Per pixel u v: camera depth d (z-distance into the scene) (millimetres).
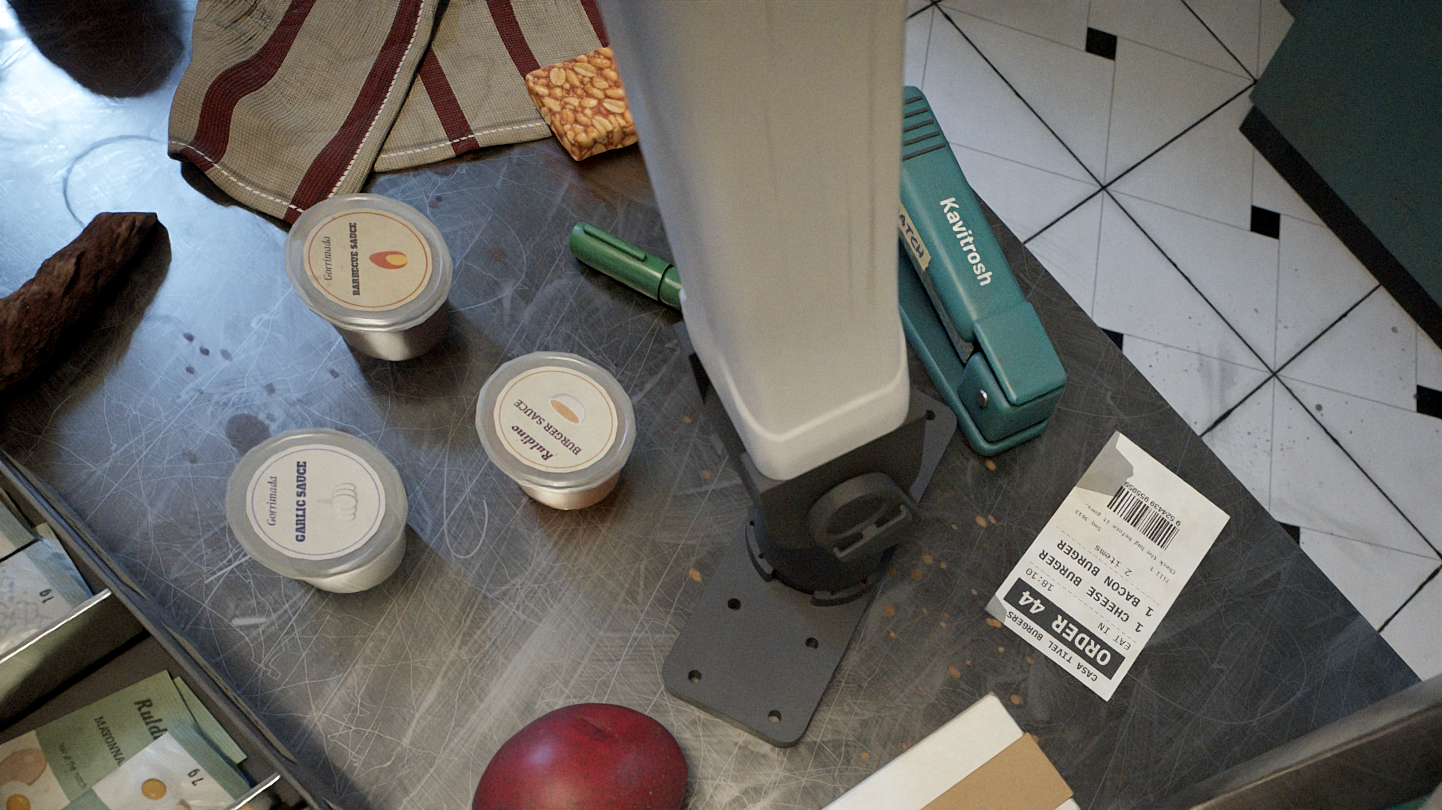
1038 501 501
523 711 425
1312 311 1744
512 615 433
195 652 376
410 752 412
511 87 485
